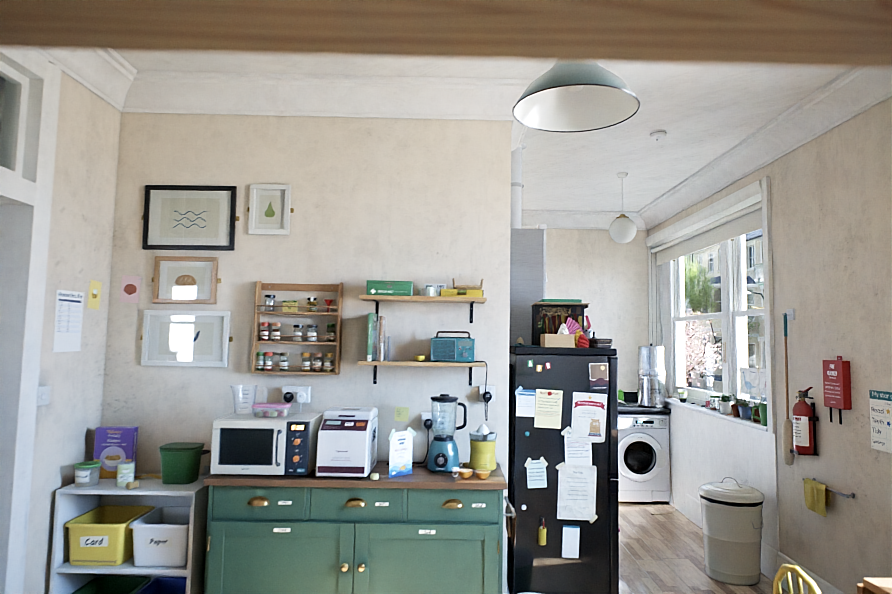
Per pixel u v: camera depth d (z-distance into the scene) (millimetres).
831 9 185
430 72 3183
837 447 3341
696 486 5173
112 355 3259
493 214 3352
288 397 3188
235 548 2749
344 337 3284
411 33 204
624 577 3939
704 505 4016
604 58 219
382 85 3271
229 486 2782
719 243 5012
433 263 3325
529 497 3326
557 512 3320
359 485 2763
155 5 189
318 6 188
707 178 4898
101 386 3231
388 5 187
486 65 3091
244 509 2775
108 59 3017
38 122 2697
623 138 4157
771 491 3985
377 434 3244
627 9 187
